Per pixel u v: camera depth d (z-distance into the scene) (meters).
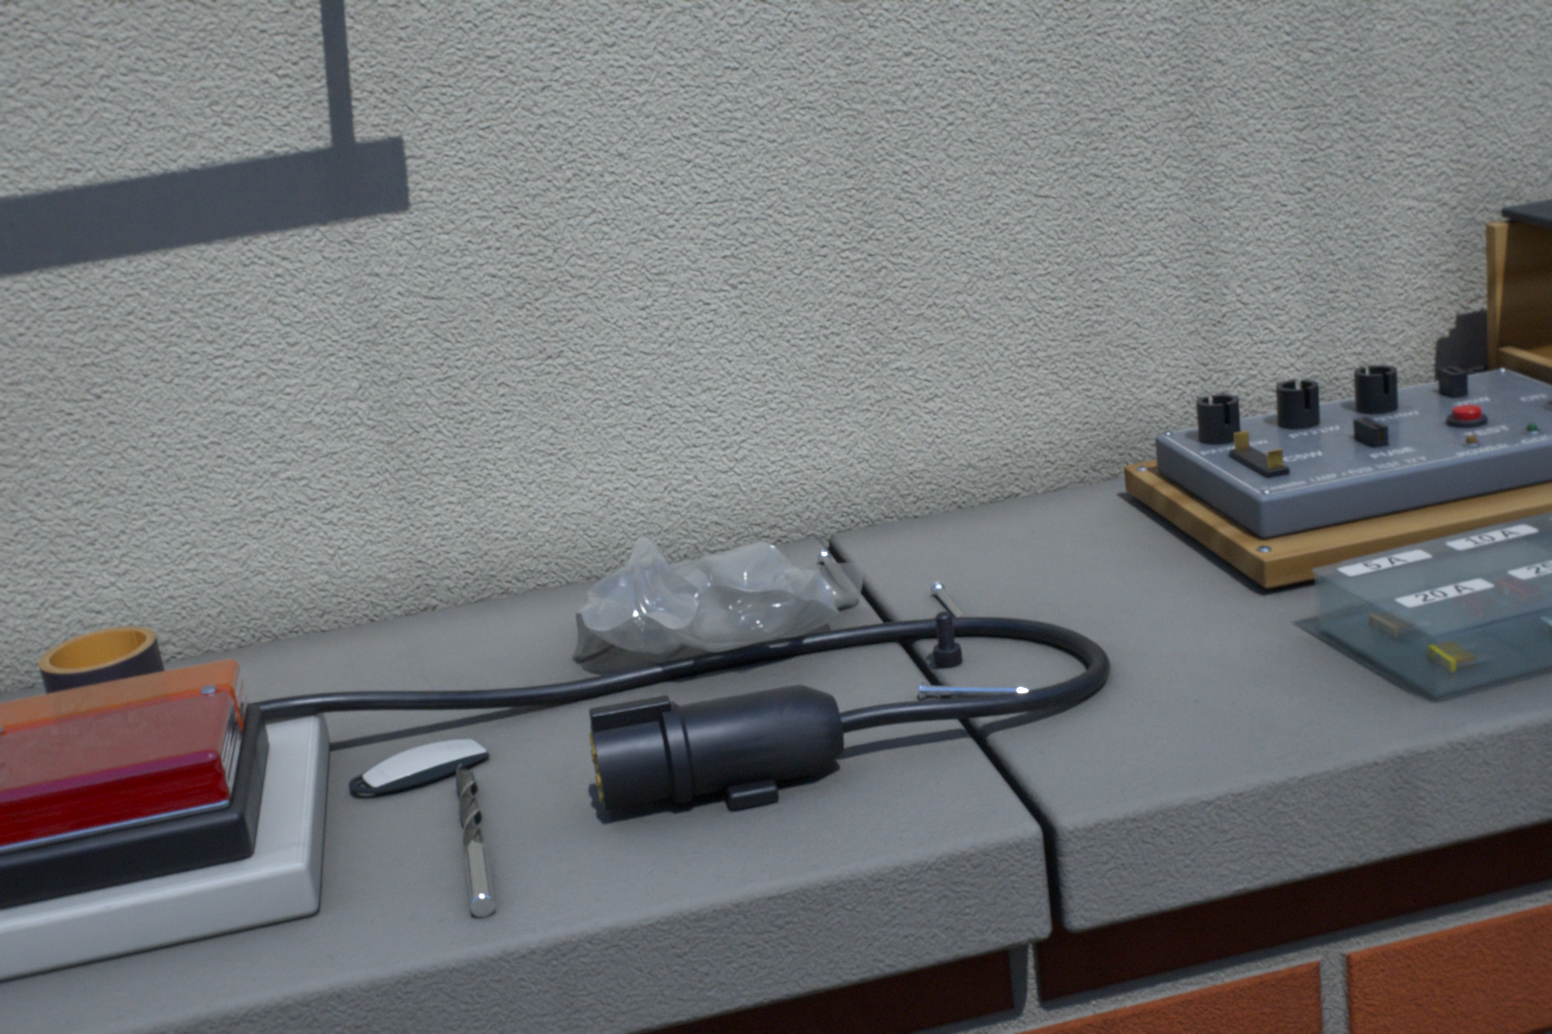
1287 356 1.075
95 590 0.975
